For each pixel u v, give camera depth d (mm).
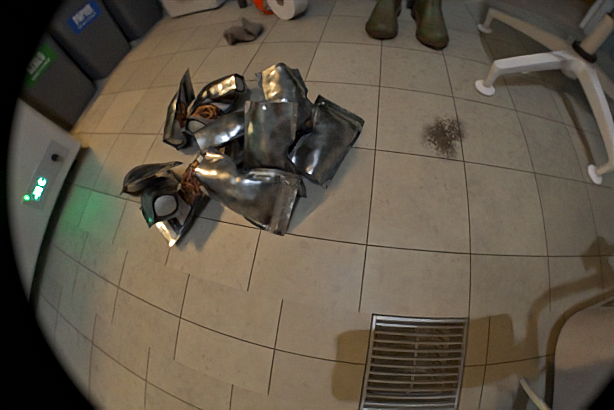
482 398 250
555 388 213
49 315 280
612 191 389
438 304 326
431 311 322
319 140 385
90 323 292
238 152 413
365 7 714
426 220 386
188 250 371
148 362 276
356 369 289
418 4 611
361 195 409
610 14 267
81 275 336
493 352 283
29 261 279
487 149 444
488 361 278
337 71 550
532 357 268
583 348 196
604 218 362
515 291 323
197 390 264
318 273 355
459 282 339
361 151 447
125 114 540
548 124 477
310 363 294
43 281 316
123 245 371
